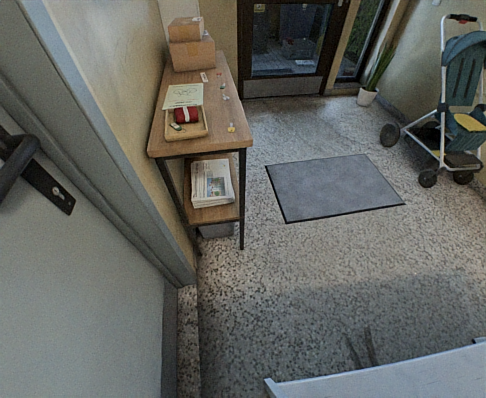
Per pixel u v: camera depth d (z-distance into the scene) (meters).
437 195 1.543
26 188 0.306
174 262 0.861
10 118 0.287
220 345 0.982
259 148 1.900
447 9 1.512
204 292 1.136
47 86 0.274
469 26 1.391
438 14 1.592
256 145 1.928
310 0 1.766
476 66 1.294
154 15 0.908
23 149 0.247
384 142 1.894
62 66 0.266
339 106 2.385
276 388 0.668
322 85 2.459
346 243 1.306
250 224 1.402
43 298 0.310
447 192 1.562
